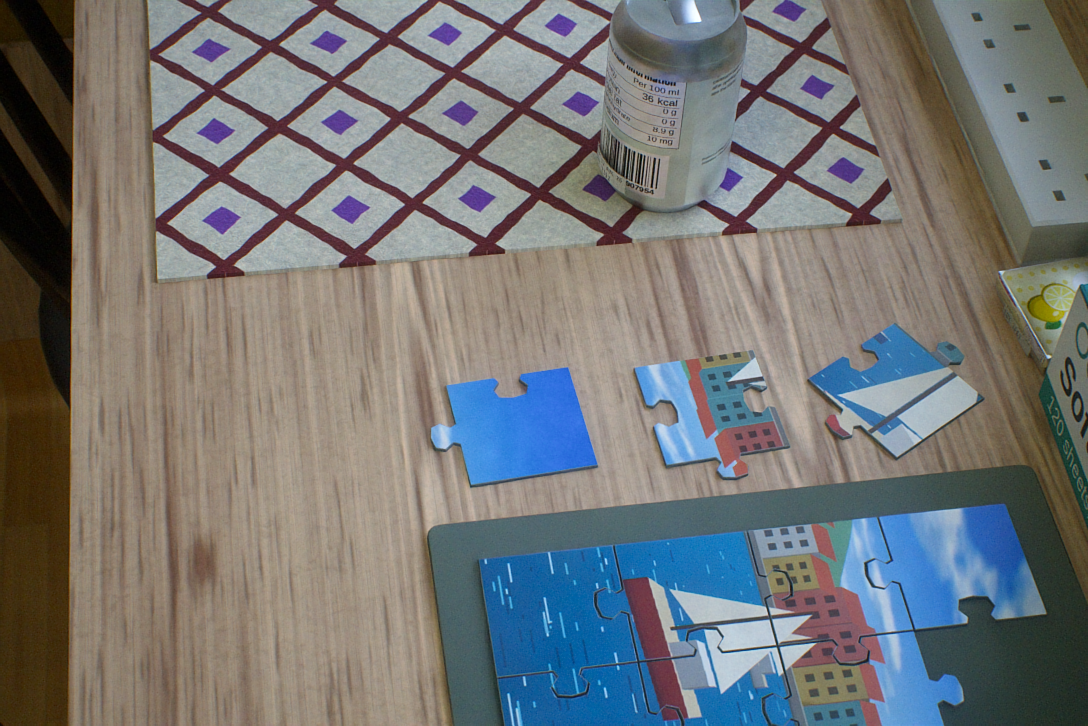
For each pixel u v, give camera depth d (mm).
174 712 769
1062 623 809
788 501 845
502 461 855
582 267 938
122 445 856
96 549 819
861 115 1014
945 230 965
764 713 775
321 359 893
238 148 978
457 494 846
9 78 1374
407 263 935
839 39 1059
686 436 869
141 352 892
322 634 796
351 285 924
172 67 1017
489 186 968
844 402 886
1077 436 850
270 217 947
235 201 954
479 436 864
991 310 930
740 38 889
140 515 831
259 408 873
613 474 856
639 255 945
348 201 957
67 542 2100
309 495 842
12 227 1160
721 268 941
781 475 860
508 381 889
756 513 840
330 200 957
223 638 793
